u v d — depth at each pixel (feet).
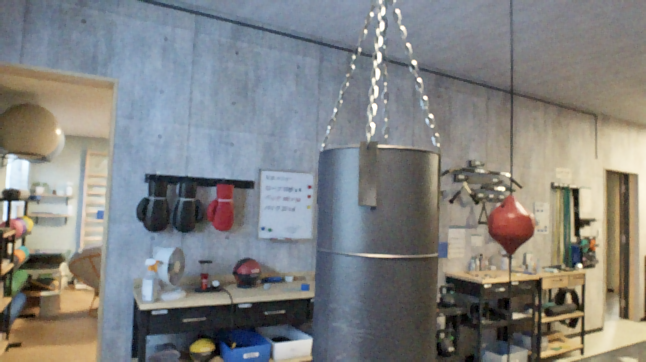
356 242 3.392
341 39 10.638
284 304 8.333
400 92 11.761
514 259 13.572
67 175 21.751
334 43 10.761
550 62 11.567
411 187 3.415
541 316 12.378
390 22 9.550
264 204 9.630
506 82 13.534
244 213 9.429
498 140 13.712
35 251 19.738
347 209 3.453
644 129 18.760
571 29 9.436
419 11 8.954
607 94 14.291
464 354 12.604
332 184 3.573
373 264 3.340
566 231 15.101
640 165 18.432
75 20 7.922
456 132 12.776
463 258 12.720
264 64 9.799
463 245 12.726
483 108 13.417
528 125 14.524
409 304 3.356
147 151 8.482
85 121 17.814
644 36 9.563
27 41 7.525
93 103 14.393
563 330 15.119
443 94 12.572
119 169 8.215
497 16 9.006
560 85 13.568
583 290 13.545
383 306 3.311
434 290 3.588
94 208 22.315
